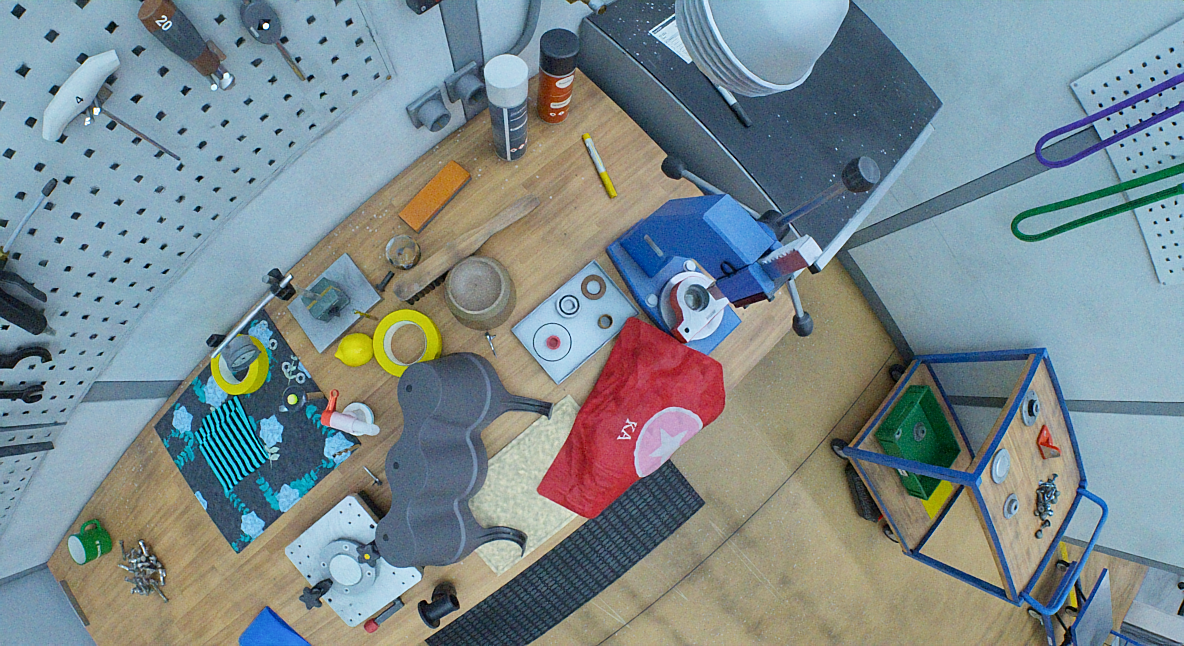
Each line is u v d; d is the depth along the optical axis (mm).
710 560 1630
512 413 787
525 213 753
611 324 777
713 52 187
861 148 726
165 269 531
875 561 1617
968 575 1072
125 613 745
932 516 1433
